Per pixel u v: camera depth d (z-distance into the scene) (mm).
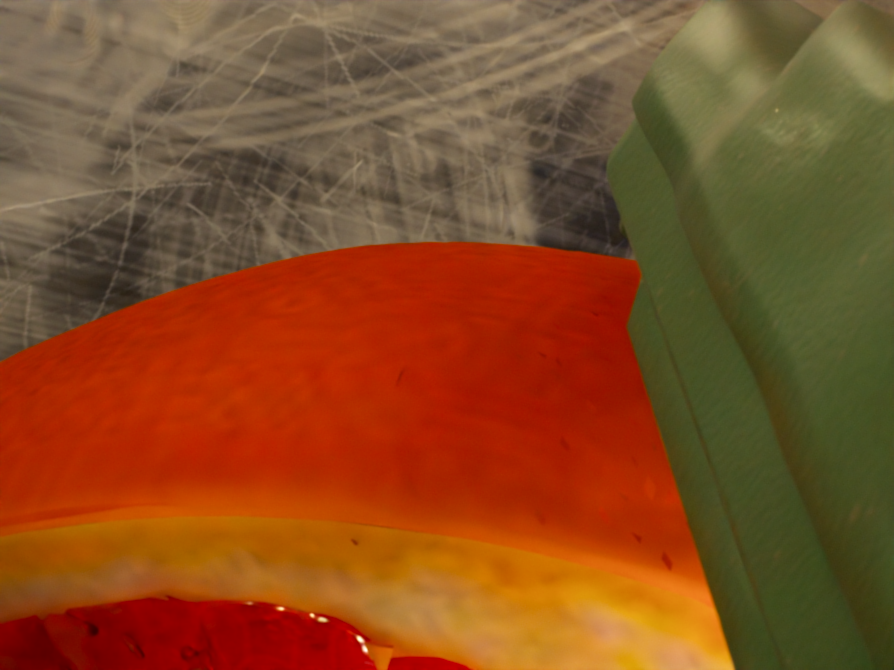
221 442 102
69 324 397
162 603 103
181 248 398
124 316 120
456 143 408
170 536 100
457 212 416
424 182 410
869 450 60
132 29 371
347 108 395
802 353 68
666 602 95
